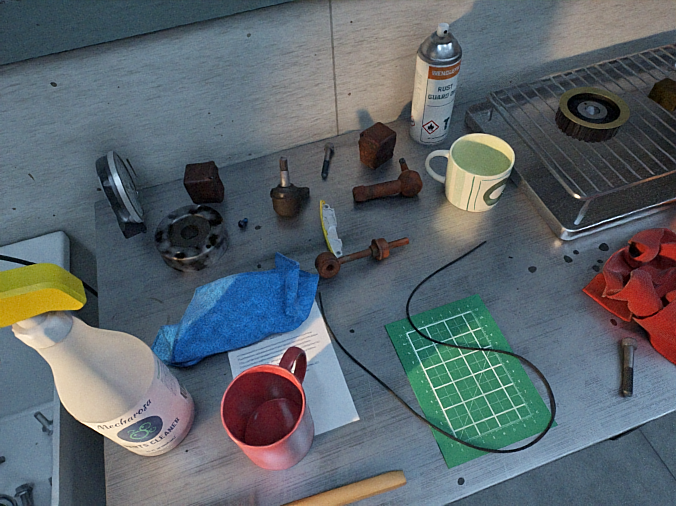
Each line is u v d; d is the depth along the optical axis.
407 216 0.684
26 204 0.706
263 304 0.575
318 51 0.670
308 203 0.709
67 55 0.564
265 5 0.588
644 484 1.265
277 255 0.609
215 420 0.525
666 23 0.852
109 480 0.493
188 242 0.641
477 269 0.624
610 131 0.648
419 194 0.708
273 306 0.577
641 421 0.500
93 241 0.808
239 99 0.688
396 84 0.761
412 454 0.493
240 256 0.657
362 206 0.700
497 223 0.668
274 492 0.479
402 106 0.801
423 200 0.701
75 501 0.560
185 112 0.676
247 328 0.558
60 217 0.746
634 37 0.853
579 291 0.597
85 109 0.623
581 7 0.761
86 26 0.540
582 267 0.618
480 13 0.708
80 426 0.629
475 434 0.499
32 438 0.873
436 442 0.499
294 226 0.684
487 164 0.706
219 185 0.716
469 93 0.828
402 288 0.613
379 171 0.741
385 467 0.487
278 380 0.485
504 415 0.509
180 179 0.754
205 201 0.714
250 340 0.557
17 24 0.516
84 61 0.576
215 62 0.632
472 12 0.702
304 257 0.651
